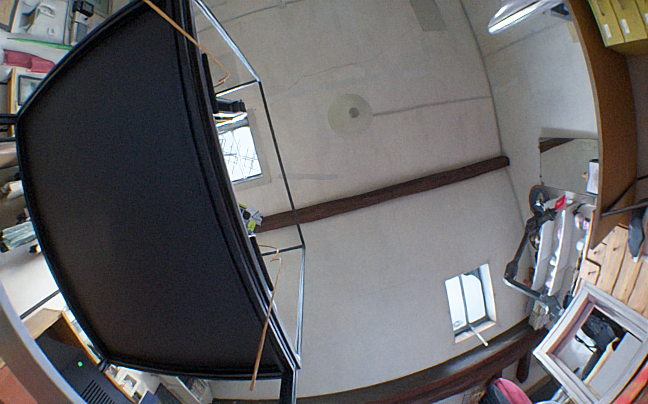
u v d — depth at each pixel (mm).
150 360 654
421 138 2246
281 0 1941
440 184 2196
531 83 1459
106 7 1417
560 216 1451
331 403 1747
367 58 2084
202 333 605
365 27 2011
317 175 2320
